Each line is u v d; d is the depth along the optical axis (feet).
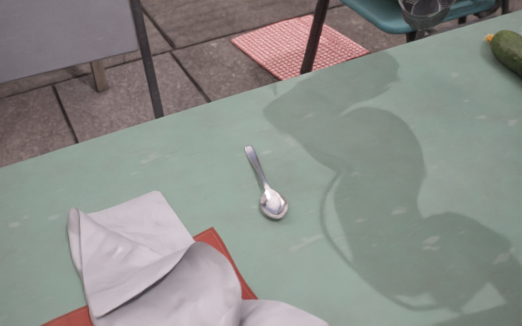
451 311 1.806
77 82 7.338
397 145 2.415
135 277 1.809
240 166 2.348
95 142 2.494
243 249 2.025
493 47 2.840
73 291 1.910
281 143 2.448
